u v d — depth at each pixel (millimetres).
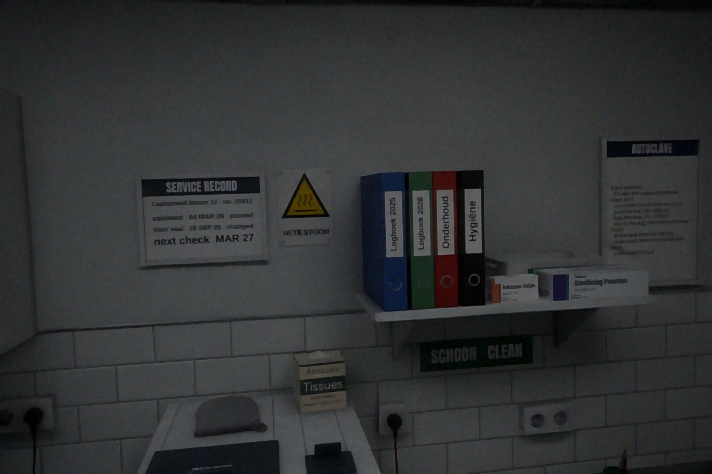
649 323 1753
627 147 1696
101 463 1531
